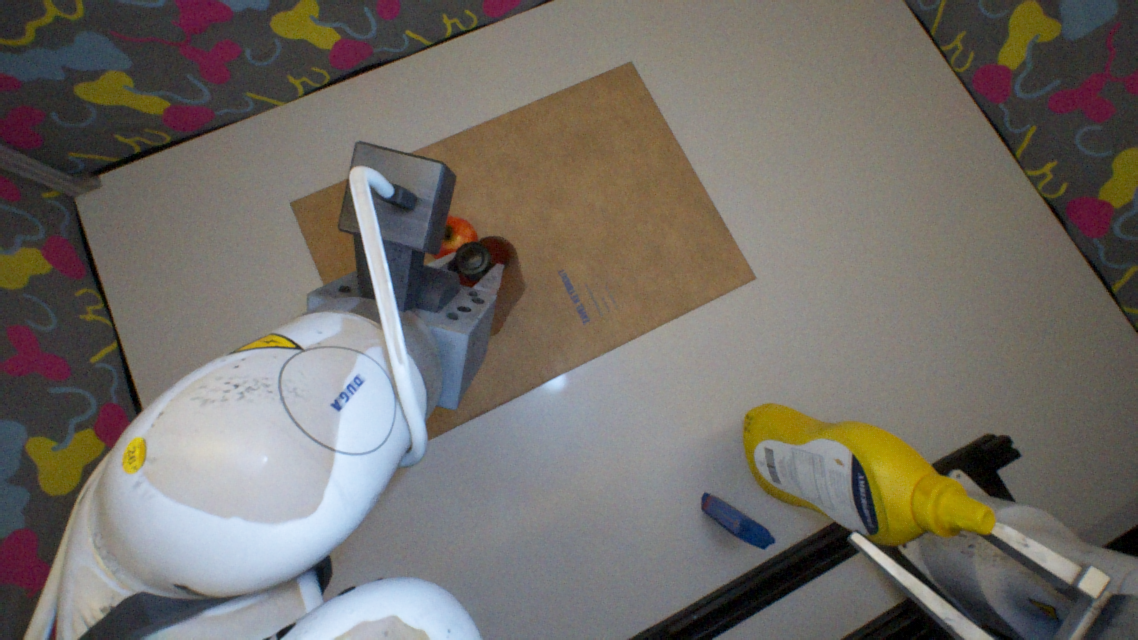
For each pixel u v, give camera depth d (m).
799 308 0.607
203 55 0.523
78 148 0.567
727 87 0.665
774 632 0.532
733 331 0.597
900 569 0.319
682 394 0.580
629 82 0.655
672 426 0.572
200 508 0.114
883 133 0.661
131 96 0.535
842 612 0.539
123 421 0.530
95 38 0.463
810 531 0.555
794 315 0.605
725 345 0.593
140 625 0.128
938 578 0.500
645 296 0.597
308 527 0.125
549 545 0.541
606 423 0.569
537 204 0.615
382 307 0.147
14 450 0.415
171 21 0.476
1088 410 0.596
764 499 0.560
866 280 0.618
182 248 0.590
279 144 0.622
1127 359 0.611
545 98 0.645
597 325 0.588
